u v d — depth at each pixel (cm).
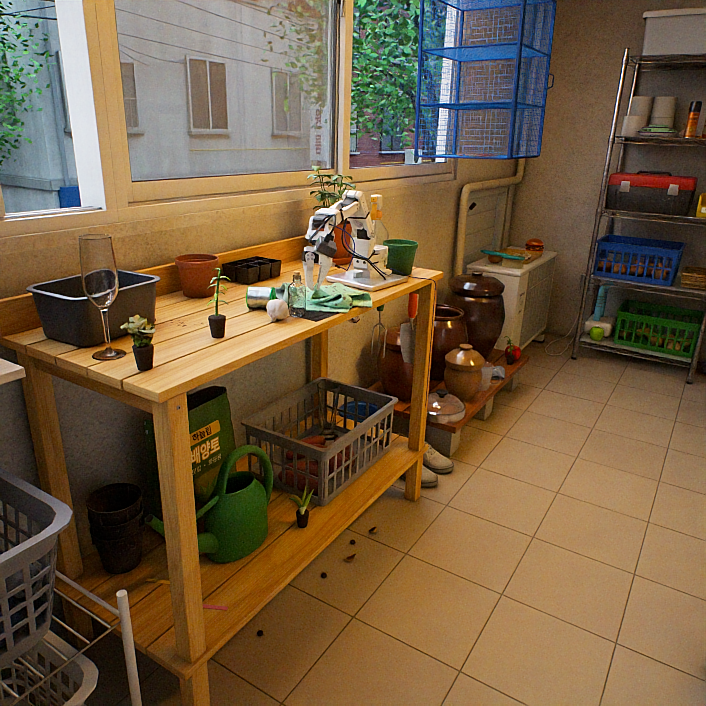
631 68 320.5
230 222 166.2
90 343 111.0
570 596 165.1
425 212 270.7
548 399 287.8
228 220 165.4
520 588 167.4
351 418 238.1
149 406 101.6
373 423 181.1
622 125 330.4
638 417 272.3
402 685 136.9
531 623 155.5
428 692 135.4
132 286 115.1
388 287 161.0
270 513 163.5
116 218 136.8
